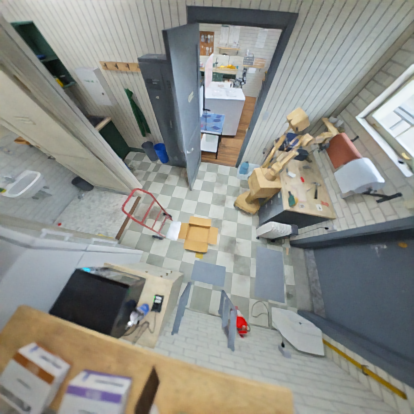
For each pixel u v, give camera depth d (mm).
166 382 445
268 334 1344
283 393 435
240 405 419
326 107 1493
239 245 2005
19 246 597
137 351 487
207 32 3705
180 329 1111
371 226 995
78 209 2248
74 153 1429
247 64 4112
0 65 685
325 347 1145
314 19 965
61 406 365
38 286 664
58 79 1627
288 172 1584
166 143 2271
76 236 1285
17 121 1104
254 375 772
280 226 1572
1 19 607
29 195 1541
